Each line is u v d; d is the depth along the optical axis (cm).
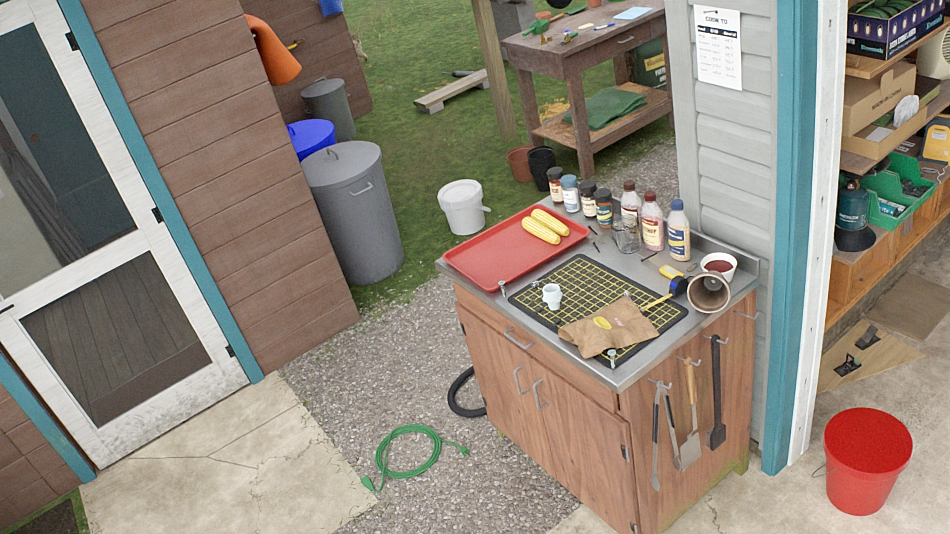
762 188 185.5
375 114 608.2
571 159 465.0
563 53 387.6
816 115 165.5
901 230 288.9
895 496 222.2
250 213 311.4
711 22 171.0
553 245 227.4
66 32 240.5
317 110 549.4
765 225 191.2
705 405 209.6
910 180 229.9
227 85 283.6
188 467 306.0
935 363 263.1
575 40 399.4
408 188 480.1
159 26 258.8
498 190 451.3
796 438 235.5
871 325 277.9
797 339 207.2
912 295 294.4
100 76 251.7
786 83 158.8
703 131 193.3
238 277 319.6
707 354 198.3
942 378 256.4
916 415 246.0
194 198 293.7
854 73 177.2
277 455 301.7
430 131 551.7
